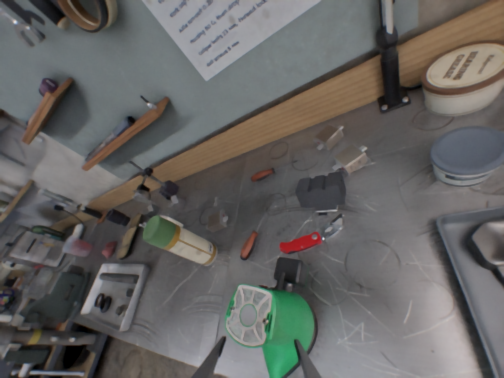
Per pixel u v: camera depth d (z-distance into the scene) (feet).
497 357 0.747
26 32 1.517
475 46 1.179
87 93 1.931
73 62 1.684
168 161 2.751
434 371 0.830
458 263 0.934
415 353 0.887
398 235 1.143
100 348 6.395
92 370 6.111
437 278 0.964
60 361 6.940
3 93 2.033
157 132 2.268
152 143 2.428
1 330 2.321
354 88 1.619
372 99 1.675
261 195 1.917
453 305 0.890
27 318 2.533
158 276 2.224
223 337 0.747
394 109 1.533
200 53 1.523
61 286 2.941
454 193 1.082
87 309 2.699
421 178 1.212
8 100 2.105
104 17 1.234
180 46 1.496
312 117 1.893
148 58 1.596
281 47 1.430
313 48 1.410
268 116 1.943
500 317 0.789
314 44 1.389
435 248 1.022
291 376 1.111
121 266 2.748
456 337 0.840
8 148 3.053
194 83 1.734
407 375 0.869
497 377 0.683
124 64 1.656
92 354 6.354
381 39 1.247
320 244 1.379
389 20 1.131
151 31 1.433
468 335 0.824
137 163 2.802
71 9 1.255
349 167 1.453
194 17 1.335
